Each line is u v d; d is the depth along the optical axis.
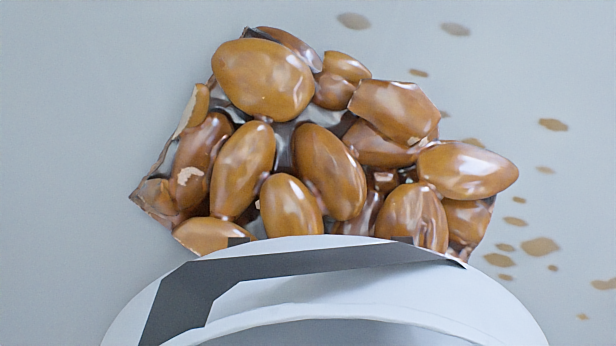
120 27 0.307
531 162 0.311
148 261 0.309
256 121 0.290
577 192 0.311
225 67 0.290
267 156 0.291
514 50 0.310
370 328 0.179
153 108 0.308
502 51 0.310
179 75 0.308
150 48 0.308
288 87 0.289
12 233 0.308
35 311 0.309
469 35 0.309
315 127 0.293
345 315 0.182
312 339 0.176
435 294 0.218
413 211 0.289
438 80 0.309
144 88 0.308
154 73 0.308
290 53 0.290
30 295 0.309
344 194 0.290
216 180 0.290
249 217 0.299
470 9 0.309
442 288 0.221
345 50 0.309
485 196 0.294
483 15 0.309
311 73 0.292
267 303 0.212
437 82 0.309
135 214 0.309
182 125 0.291
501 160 0.297
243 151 0.288
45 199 0.308
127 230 0.309
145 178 0.300
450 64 0.309
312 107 0.297
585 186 0.311
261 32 0.299
